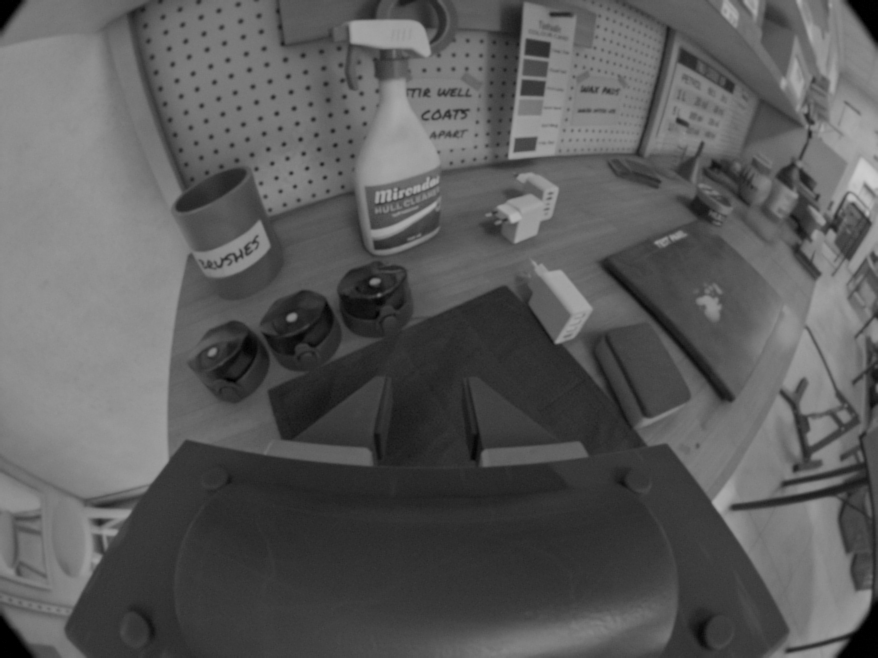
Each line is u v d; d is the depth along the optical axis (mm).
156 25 159
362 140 436
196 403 259
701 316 303
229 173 311
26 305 247
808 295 370
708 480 203
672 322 299
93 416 503
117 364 469
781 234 529
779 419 1022
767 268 412
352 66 217
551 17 309
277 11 234
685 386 234
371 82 370
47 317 296
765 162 764
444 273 369
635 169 576
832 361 1192
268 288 357
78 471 579
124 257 355
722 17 159
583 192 510
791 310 340
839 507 530
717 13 156
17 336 251
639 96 549
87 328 376
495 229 425
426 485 52
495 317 326
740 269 368
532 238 414
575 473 53
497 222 359
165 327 491
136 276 390
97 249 313
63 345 352
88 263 314
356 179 312
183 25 182
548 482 51
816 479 566
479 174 535
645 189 550
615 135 625
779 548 597
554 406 263
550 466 55
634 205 497
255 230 311
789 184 460
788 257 455
